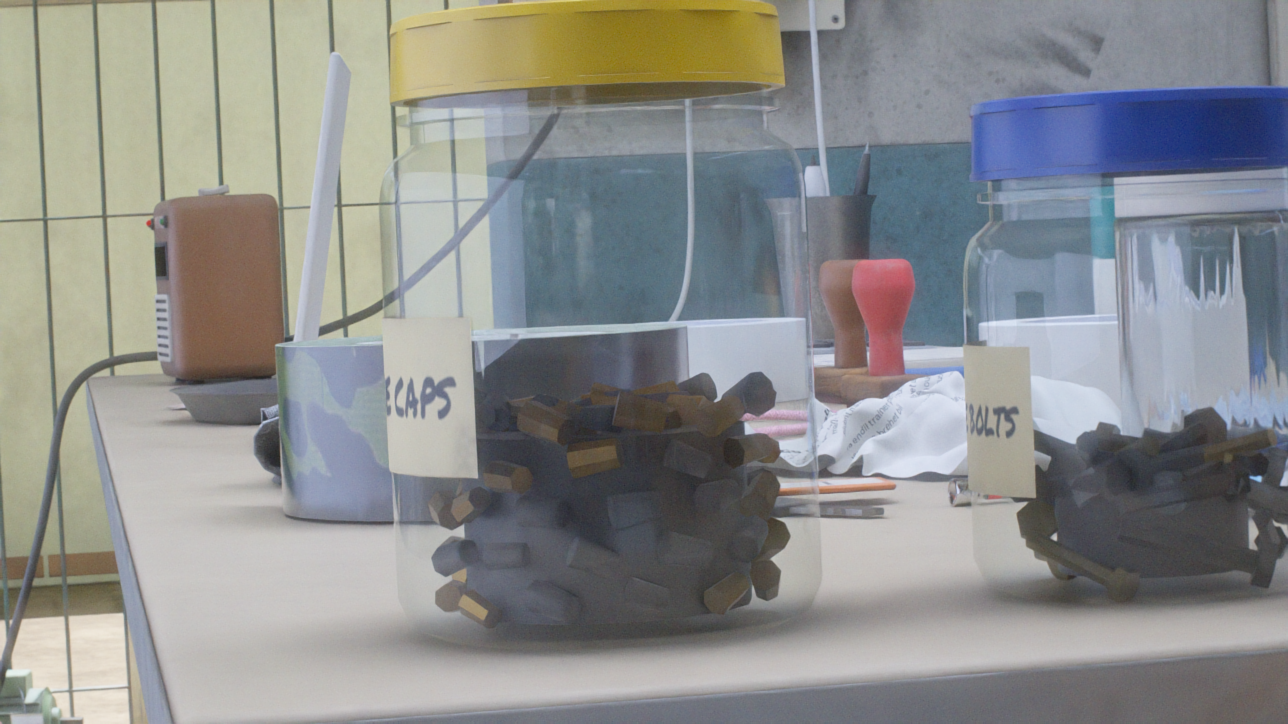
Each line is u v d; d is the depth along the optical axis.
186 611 0.641
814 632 0.559
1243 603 0.569
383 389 0.829
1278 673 0.518
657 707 0.497
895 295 1.253
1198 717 0.515
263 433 0.988
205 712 0.492
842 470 0.935
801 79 2.319
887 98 2.332
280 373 0.867
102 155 6.154
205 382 1.972
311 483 0.850
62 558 6.162
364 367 0.832
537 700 0.496
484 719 0.492
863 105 2.328
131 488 1.019
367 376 0.831
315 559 0.743
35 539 2.141
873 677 0.506
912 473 0.901
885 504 0.823
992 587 0.616
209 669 0.545
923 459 0.909
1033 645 0.526
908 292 1.256
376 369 0.830
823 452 0.924
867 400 0.942
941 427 0.930
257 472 1.072
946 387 0.955
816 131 2.322
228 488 0.999
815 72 2.166
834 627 0.564
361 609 0.630
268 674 0.535
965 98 2.344
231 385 1.528
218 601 0.657
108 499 1.122
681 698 0.498
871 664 0.512
